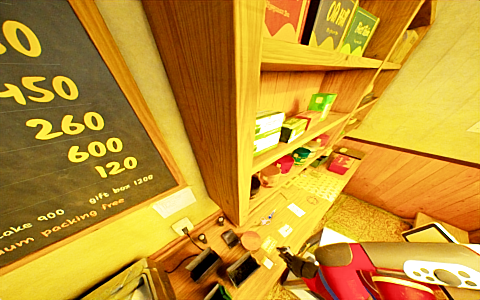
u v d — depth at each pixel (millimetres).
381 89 1169
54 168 257
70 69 208
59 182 273
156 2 195
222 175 374
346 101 748
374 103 1243
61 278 406
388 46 559
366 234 1452
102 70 229
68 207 307
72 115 235
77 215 328
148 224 520
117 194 364
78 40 199
